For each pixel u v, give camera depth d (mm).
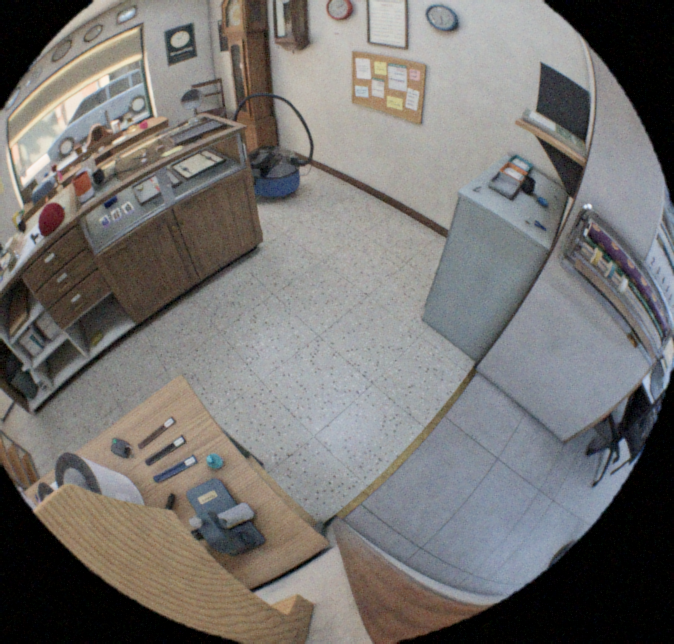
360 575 134
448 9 998
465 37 1119
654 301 412
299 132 2808
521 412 1332
